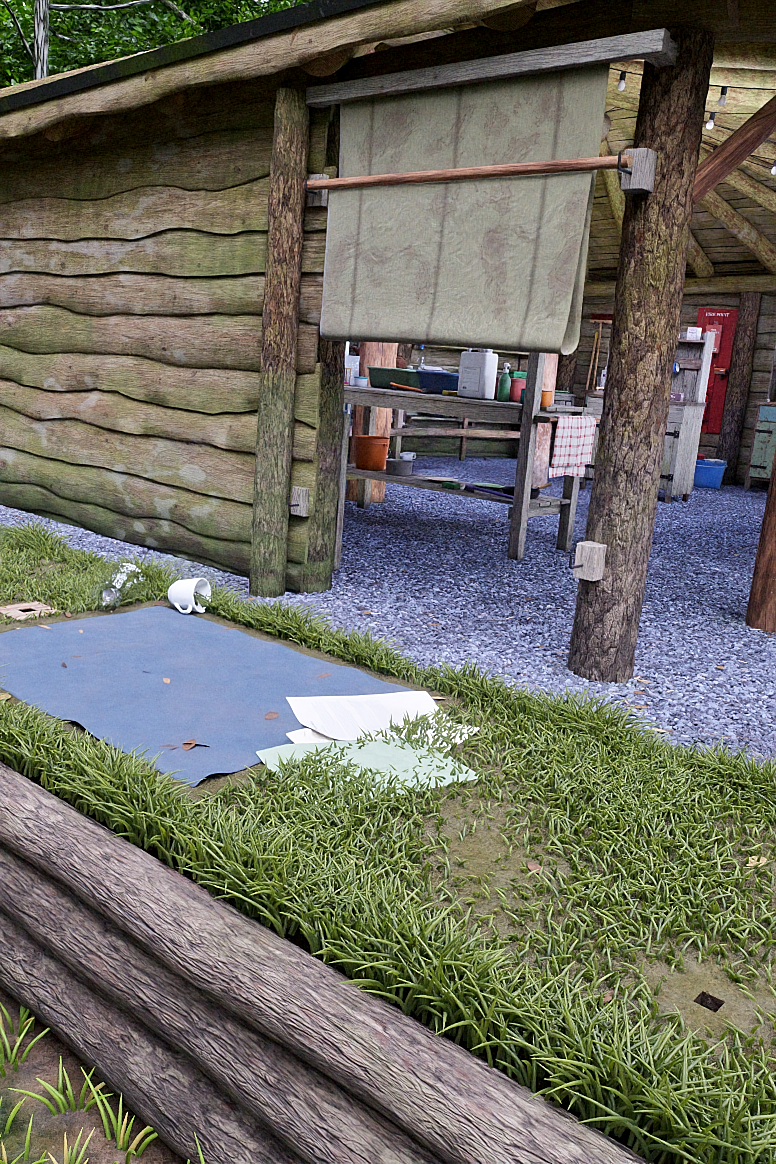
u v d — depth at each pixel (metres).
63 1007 1.319
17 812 1.375
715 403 10.288
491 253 3.164
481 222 3.173
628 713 1.727
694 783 1.544
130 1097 1.213
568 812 1.407
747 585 5.026
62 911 1.327
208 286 4.202
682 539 6.359
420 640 3.563
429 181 3.291
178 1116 1.154
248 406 4.116
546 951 1.081
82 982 1.334
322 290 3.768
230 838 1.209
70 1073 1.327
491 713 1.802
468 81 3.159
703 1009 1.001
